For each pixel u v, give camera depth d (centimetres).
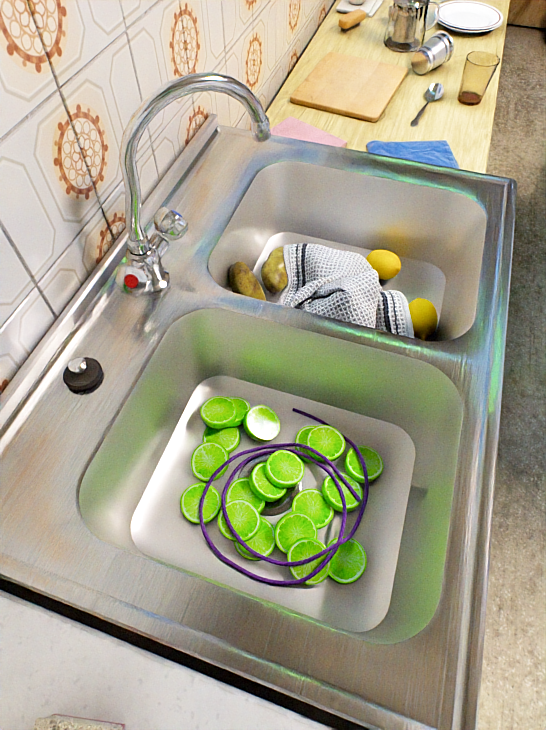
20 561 47.1
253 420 70.3
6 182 48.3
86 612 48.3
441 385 60.3
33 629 43.9
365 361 63.7
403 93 116.4
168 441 69.9
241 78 98.9
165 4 66.4
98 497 55.2
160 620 44.0
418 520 59.2
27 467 52.7
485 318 64.0
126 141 51.3
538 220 202.4
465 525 48.8
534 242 194.9
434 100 113.6
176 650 46.3
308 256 85.3
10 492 51.1
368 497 66.4
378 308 79.7
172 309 65.3
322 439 69.1
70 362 56.9
